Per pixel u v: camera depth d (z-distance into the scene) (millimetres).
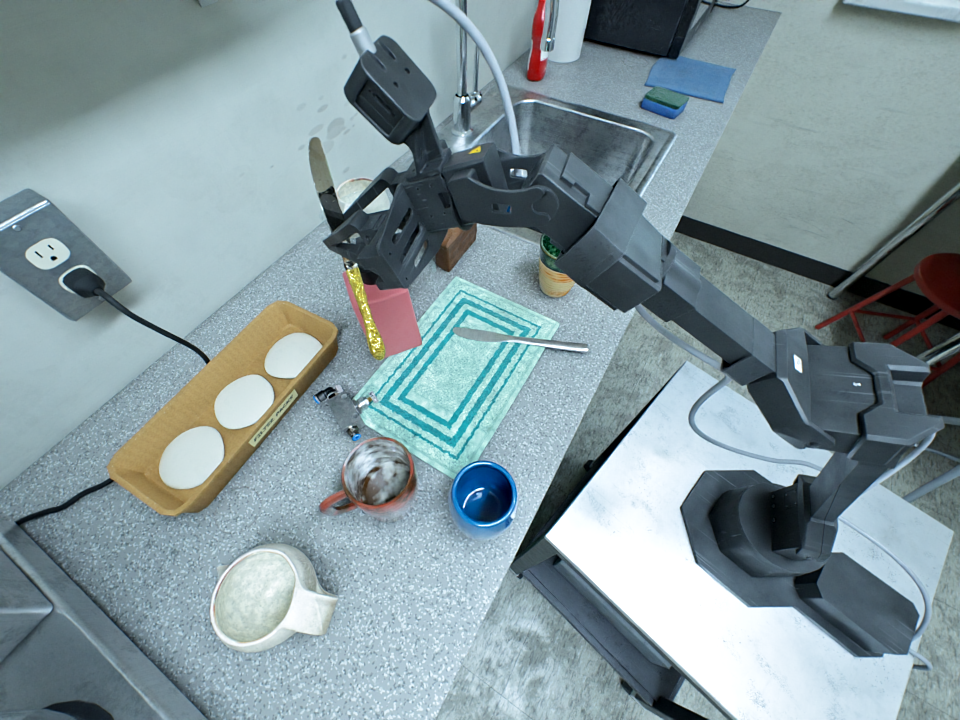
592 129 1022
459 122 930
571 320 665
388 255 285
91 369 557
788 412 314
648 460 706
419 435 554
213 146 564
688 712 819
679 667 561
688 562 620
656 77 1103
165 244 567
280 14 562
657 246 282
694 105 1032
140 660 407
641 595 597
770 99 1530
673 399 769
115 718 364
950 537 639
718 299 315
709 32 1269
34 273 425
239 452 511
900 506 664
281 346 613
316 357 569
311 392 595
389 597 456
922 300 1753
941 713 1090
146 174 509
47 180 433
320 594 388
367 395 587
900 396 322
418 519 500
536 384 601
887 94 1364
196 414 568
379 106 247
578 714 1090
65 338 514
